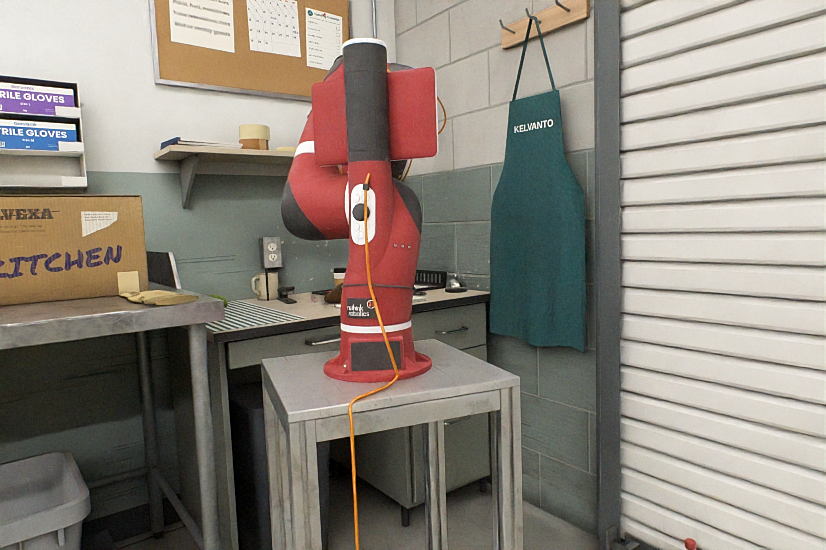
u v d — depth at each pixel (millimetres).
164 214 1853
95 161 1725
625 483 1580
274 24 2037
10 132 1515
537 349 1879
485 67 1959
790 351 1217
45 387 1675
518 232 1833
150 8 1782
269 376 1030
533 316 1799
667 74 1384
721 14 1272
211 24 1902
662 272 1438
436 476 1303
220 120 1949
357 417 860
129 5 1759
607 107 1502
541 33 1729
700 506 1409
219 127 1949
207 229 1941
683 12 1340
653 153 1433
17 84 1519
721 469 1359
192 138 1896
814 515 1206
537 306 1789
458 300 1868
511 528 988
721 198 1308
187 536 1834
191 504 1794
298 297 2031
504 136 1914
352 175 1003
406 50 2315
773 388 1250
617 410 1556
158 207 1841
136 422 1834
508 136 1827
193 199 1907
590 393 1716
